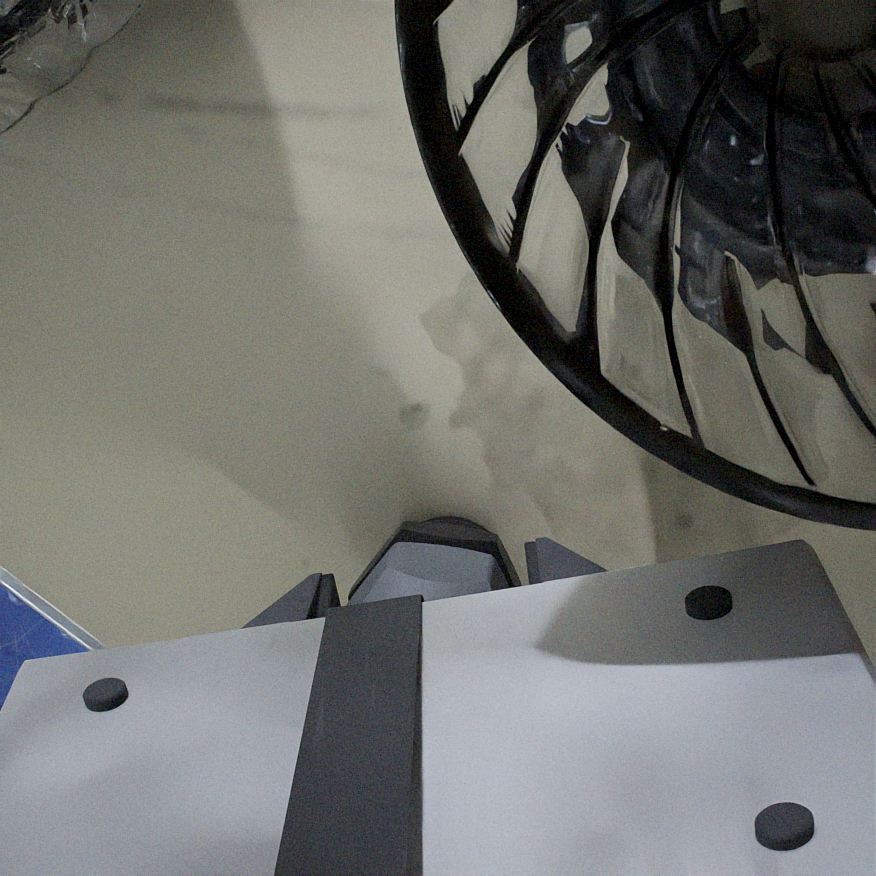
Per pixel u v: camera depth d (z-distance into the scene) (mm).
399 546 241
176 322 261
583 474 262
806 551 192
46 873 154
